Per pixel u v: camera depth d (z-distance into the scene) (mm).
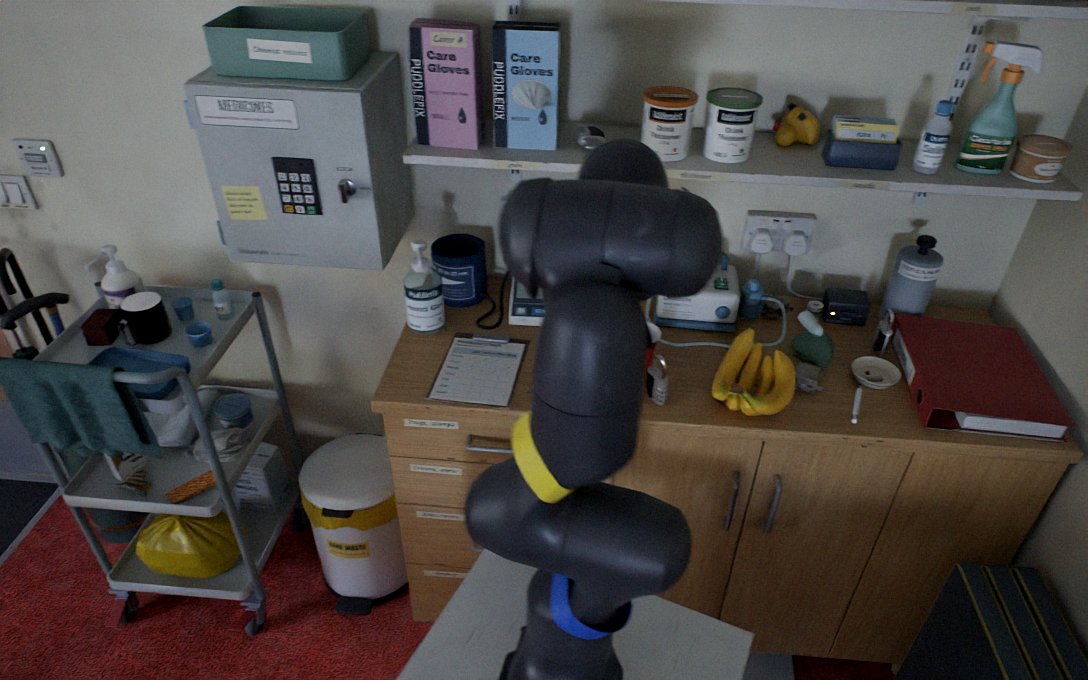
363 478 1867
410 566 1735
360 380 2050
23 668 1885
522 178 1662
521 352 1548
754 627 1764
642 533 784
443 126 1415
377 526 1882
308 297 1900
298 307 1921
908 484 1455
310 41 1320
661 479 1501
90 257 1883
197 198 1759
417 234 1767
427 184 1689
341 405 2110
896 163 1389
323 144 1377
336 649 1946
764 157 1436
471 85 1361
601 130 1483
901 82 1476
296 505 2198
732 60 1478
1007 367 1480
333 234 1488
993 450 1365
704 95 1523
